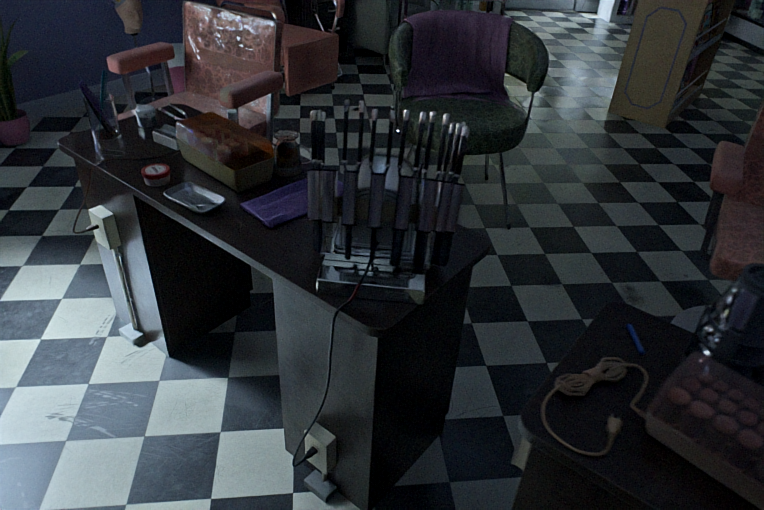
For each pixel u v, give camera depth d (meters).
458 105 2.877
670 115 4.236
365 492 1.641
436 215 1.290
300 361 1.557
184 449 1.843
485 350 2.273
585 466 0.990
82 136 1.919
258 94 2.403
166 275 1.995
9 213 2.883
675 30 3.913
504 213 3.129
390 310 1.290
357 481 1.643
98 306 2.365
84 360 2.125
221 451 1.844
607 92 4.793
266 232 1.516
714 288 2.679
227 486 1.747
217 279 2.197
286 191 1.672
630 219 3.146
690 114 4.480
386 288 1.294
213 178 1.735
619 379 1.147
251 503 1.707
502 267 2.727
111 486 1.728
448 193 1.283
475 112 2.816
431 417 1.799
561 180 3.475
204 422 1.930
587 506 1.078
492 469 1.841
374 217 1.214
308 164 1.840
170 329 2.109
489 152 2.738
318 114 1.263
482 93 3.005
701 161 3.795
